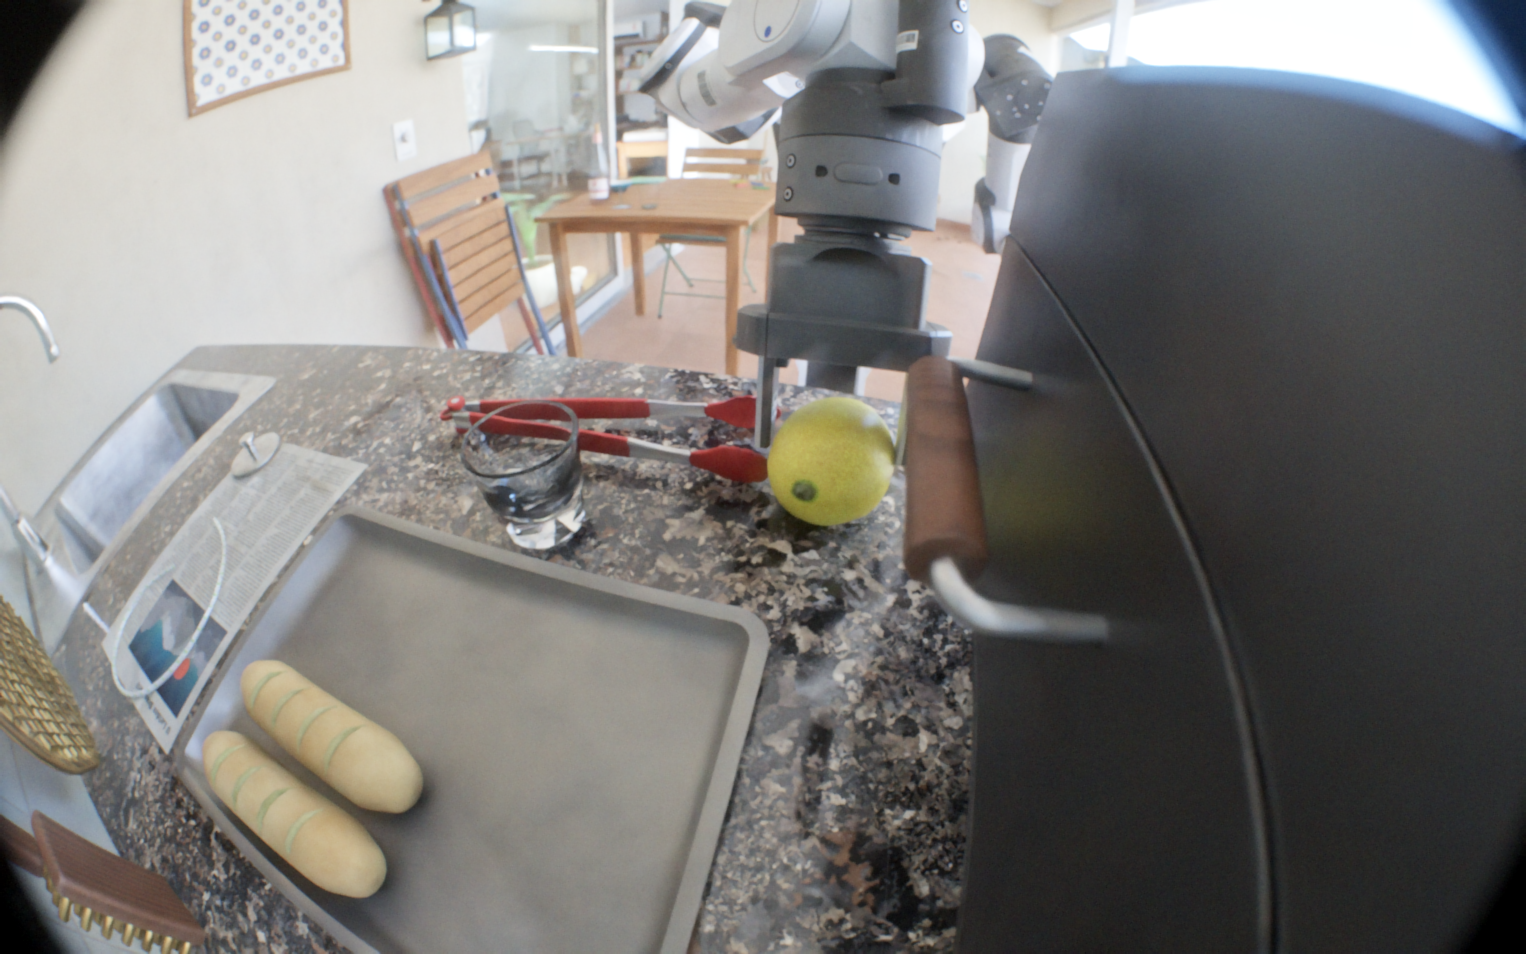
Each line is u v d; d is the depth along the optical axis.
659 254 3.366
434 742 0.205
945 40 0.161
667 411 0.396
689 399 0.430
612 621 0.267
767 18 0.189
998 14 2.915
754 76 0.235
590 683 0.241
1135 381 0.099
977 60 0.207
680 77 0.348
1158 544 0.083
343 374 0.467
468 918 0.146
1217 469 0.067
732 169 2.298
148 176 0.332
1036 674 0.127
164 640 0.200
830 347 0.268
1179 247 0.079
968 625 0.104
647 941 0.152
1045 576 0.137
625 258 3.313
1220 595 0.061
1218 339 0.068
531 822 0.186
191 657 0.200
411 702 0.218
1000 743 0.137
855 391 0.837
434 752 0.201
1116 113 0.098
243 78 0.432
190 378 0.494
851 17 0.171
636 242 2.310
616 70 5.809
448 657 0.241
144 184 0.331
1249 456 0.059
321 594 0.257
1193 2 1.031
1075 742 0.095
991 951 0.088
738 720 0.215
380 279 1.137
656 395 0.433
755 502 0.346
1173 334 0.083
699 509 0.339
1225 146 0.056
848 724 0.237
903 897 0.173
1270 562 0.051
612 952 0.147
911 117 0.198
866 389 2.148
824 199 0.221
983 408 0.241
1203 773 0.052
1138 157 0.091
